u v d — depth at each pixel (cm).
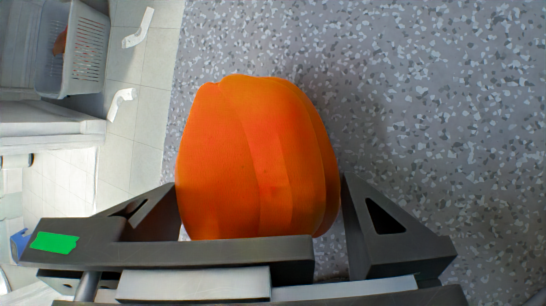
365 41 14.8
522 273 12.4
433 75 13.6
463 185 13.4
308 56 16.1
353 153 15.5
